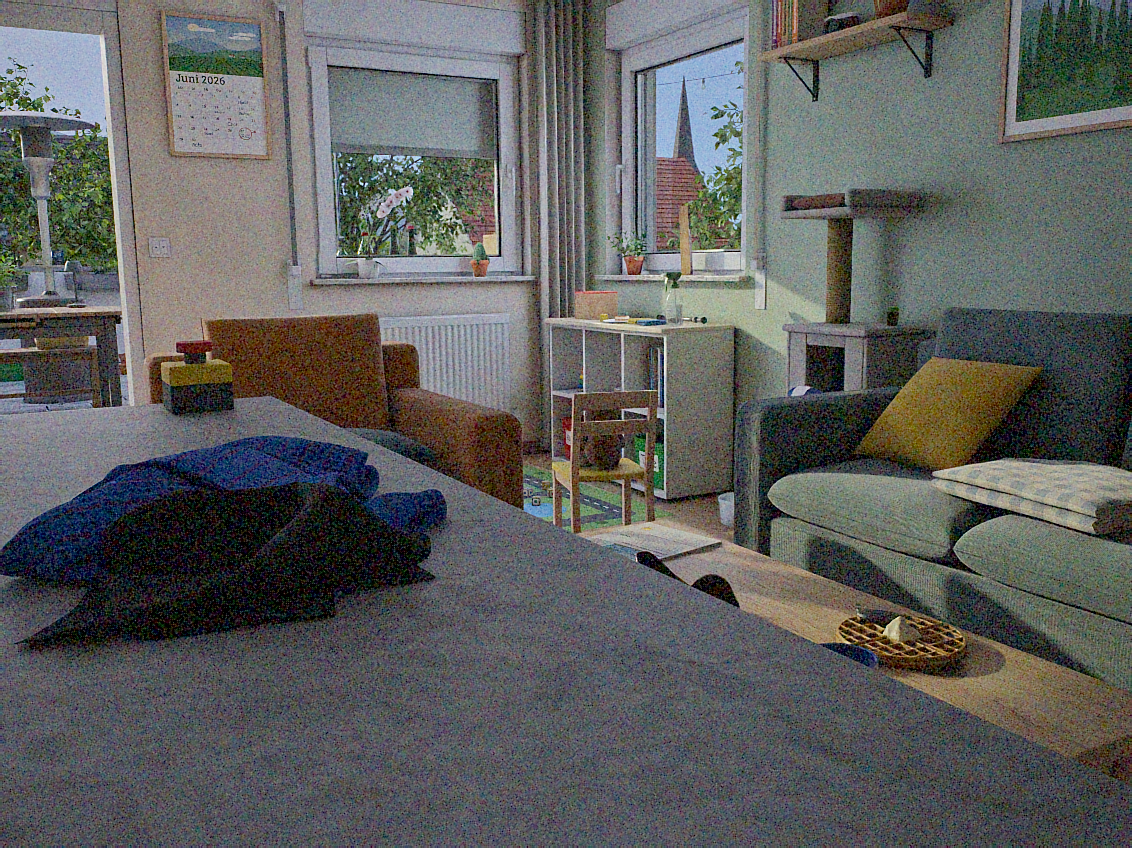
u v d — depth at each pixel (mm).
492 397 5013
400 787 317
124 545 521
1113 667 1888
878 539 2374
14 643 438
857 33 3224
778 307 3958
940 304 3270
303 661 420
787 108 3815
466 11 4796
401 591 509
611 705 374
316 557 483
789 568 1797
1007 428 2642
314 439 963
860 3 3455
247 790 317
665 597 495
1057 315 2587
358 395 2932
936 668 1347
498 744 345
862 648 1171
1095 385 2461
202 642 443
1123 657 1869
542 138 4958
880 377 3207
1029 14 2892
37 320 7422
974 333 2768
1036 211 2939
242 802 310
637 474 3401
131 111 4148
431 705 376
